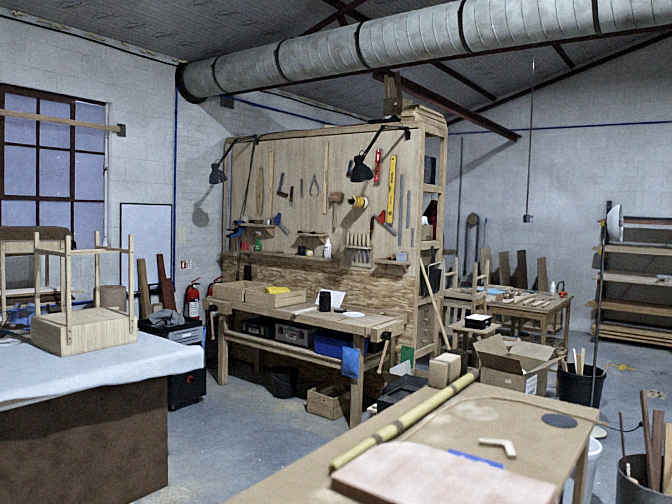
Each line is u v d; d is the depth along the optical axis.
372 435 1.873
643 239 7.339
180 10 4.436
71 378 2.476
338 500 1.517
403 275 4.437
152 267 5.141
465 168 8.965
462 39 3.457
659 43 7.094
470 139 8.887
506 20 3.237
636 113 7.323
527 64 7.378
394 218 4.469
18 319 3.348
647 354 6.606
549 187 8.121
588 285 7.823
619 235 4.033
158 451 3.076
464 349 5.161
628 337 7.051
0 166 3.987
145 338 3.298
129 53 4.770
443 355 2.656
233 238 5.722
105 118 4.703
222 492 3.100
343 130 4.783
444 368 2.511
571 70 7.838
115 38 4.621
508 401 2.387
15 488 2.394
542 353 4.480
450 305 5.812
